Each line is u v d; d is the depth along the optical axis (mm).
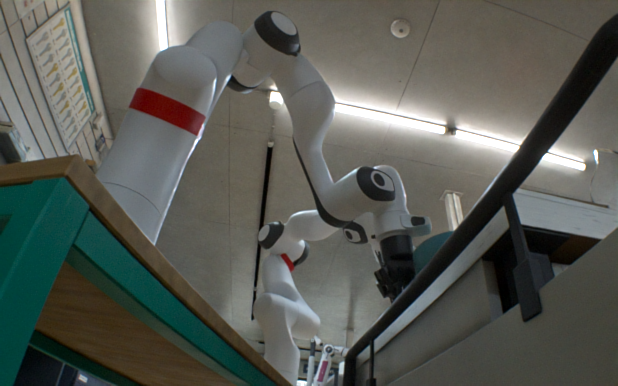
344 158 2676
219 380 501
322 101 823
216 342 311
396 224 816
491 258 424
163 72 478
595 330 197
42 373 1319
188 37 2025
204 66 504
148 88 486
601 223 399
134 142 464
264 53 767
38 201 152
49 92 1778
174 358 426
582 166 2408
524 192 407
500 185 344
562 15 1653
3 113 1450
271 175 2890
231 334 340
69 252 172
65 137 2035
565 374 213
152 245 231
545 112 282
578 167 2415
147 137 471
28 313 133
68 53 1867
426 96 2195
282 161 2760
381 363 707
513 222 323
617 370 170
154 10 1896
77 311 335
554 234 377
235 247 3792
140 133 471
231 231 3564
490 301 394
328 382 3715
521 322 278
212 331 313
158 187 460
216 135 2615
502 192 345
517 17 1718
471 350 345
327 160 2708
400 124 2386
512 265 396
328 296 4493
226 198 3170
